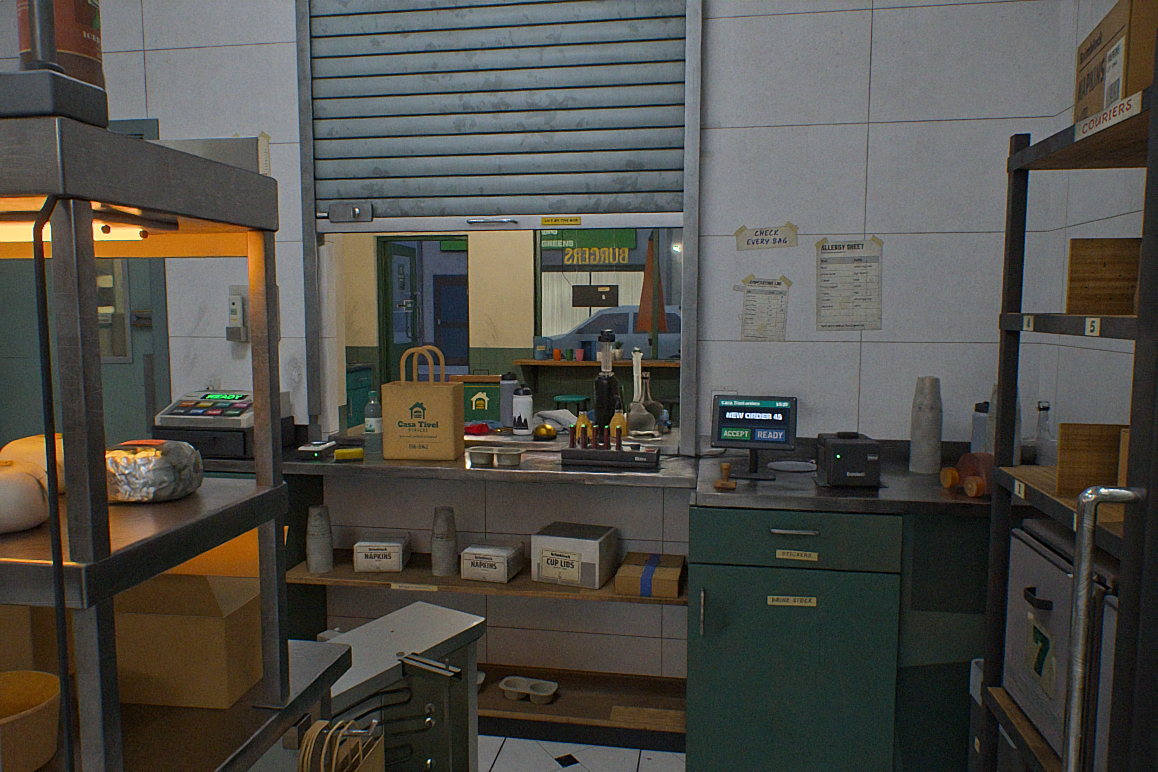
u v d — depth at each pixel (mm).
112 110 3158
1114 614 1302
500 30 2842
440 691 1958
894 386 2777
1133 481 869
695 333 2805
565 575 2741
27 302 3427
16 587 777
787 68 2738
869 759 2310
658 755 2678
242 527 1019
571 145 2836
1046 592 1552
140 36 3110
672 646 2991
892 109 2696
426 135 2930
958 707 2277
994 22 2621
